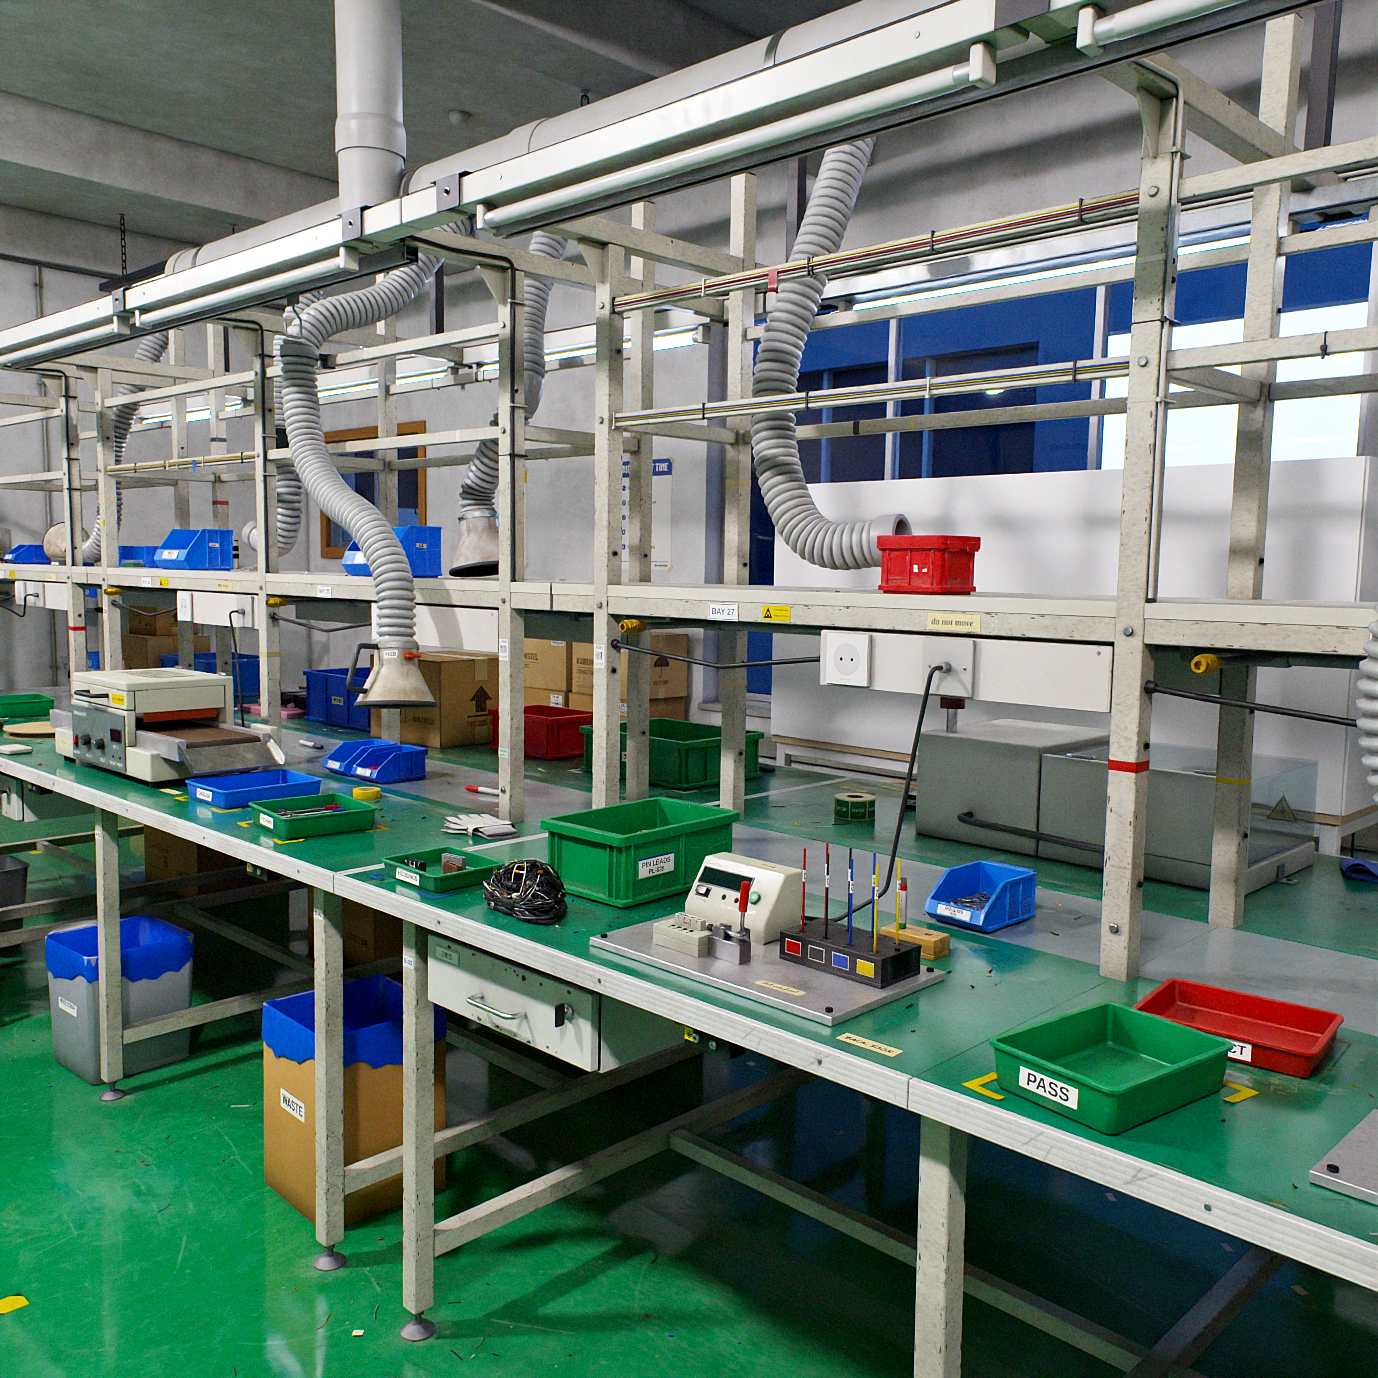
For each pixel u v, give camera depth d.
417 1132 2.140
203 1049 3.434
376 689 2.583
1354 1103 1.311
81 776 3.112
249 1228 2.529
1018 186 5.121
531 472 7.427
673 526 6.620
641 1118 3.037
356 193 3.500
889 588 1.975
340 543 9.127
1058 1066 1.256
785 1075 2.891
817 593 2.004
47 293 7.916
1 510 7.819
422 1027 2.130
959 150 5.301
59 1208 2.606
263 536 3.282
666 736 3.465
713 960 1.694
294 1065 2.572
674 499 6.603
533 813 2.731
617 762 2.409
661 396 6.626
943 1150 1.382
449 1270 2.386
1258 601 1.775
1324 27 1.943
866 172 5.635
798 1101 3.146
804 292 2.275
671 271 6.520
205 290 2.741
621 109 2.908
